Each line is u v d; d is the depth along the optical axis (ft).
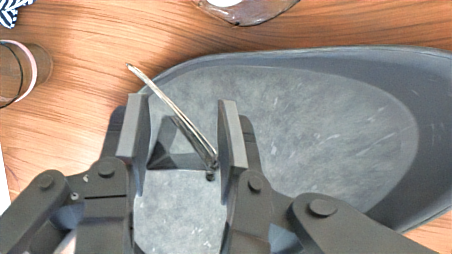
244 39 0.662
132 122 0.306
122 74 0.942
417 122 0.628
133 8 0.766
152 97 0.931
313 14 0.591
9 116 1.248
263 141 0.792
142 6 0.748
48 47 0.993
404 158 0.668
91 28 0.881
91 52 0.940
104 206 0.257
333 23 0.590
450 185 0.643
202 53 0.752
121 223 0.224
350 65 0.585
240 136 0.242
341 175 0.726
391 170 0.687
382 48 0.547
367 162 0.691
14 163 1.385
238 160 0.229
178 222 1.160
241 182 0.214
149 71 0.890
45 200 0.285
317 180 0.759
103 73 0.971
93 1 0.808
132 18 0.793
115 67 0.937
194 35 0.728
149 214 1.205
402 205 0.701
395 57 0.552
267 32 0.632
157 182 1.108
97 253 0.217
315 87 0.643
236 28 0.656
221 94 0.792
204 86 0.810
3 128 1.298
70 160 1.246
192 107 0.878
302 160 0.749
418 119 0.624
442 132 0.616
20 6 0.903
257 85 0.704
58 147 1.235
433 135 0.627
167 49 0.808
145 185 1.140
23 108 1.197
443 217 0.726
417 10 0.562
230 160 0.233
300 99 0.669
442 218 0.727
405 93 0.601
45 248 0.331
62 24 0.912
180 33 0.748
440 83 0.567
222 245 0.253
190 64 0.744
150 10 0.745
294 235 0.183
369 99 0.626
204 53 0.749
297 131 0.714
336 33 0.596
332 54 0.569
